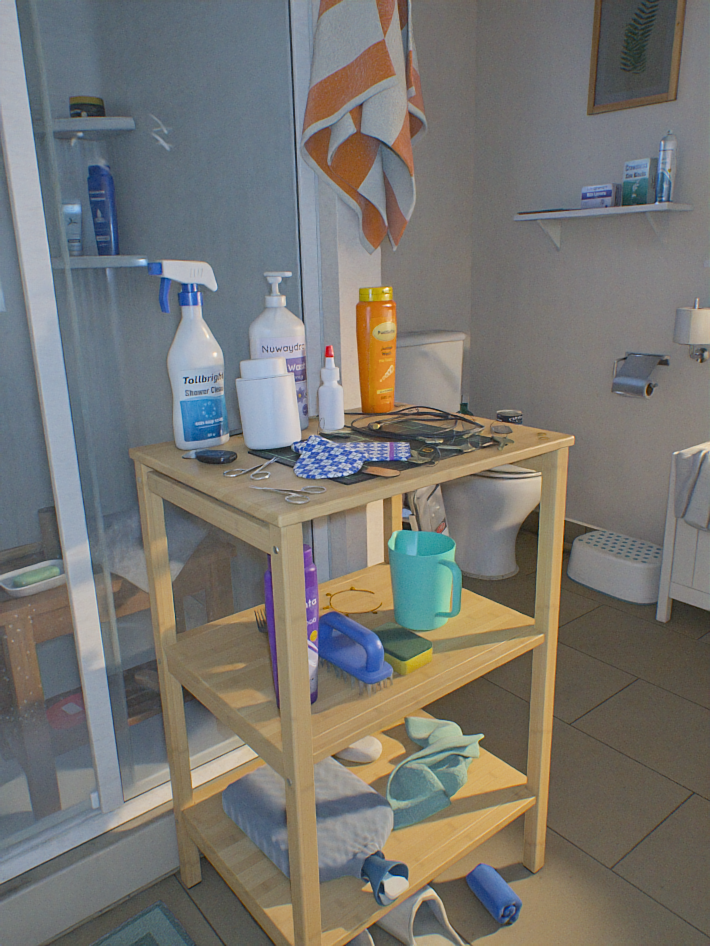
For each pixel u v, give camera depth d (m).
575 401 2.649
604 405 2.559
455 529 2.536
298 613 0.824
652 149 2.254
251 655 1.118
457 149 2.731
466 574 2.534
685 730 1.682
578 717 1.740
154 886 1.293
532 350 2.753
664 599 2.159
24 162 0.988
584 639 2.093
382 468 0.917
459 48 2.639
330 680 1.046
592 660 1.983
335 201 1.256
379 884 1.020
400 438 1.077
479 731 1.696
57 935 1.197
